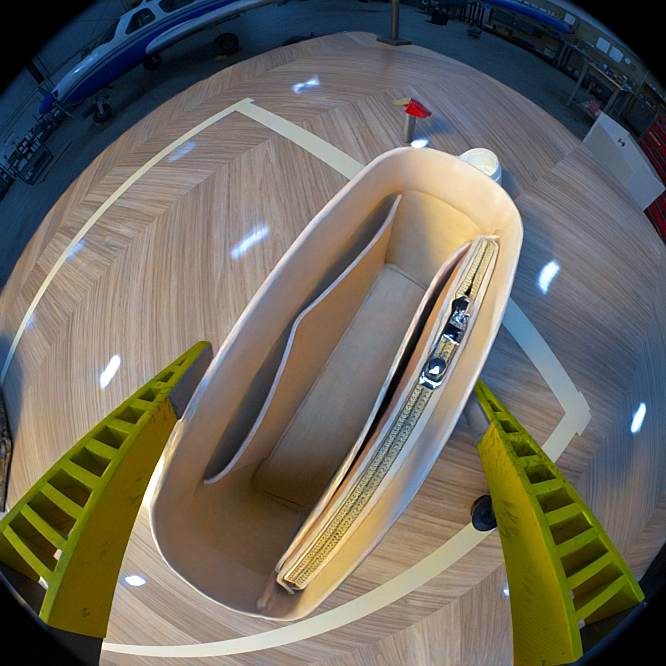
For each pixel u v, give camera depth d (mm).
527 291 200
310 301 122
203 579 67
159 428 63
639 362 171
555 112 1547
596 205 220
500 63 1881
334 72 306
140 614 137
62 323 231
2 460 163
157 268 230
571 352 184
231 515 126
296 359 129
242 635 138
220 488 126
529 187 227
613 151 677
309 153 250
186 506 89
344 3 3458
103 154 324
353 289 152
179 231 238
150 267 231
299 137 258
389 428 87
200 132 284
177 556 69
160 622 136
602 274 198
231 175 251
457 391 78
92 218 269
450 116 261
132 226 250
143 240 242
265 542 116
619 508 134
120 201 267
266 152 256
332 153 247
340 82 294
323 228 92
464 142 246
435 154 96
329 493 89
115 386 205
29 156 1772
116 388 205
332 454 181
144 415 59
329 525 79
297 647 134
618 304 189
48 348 225
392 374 97
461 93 280
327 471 178
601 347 181
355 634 138
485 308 90
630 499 132
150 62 2444
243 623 144
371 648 130
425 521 165
